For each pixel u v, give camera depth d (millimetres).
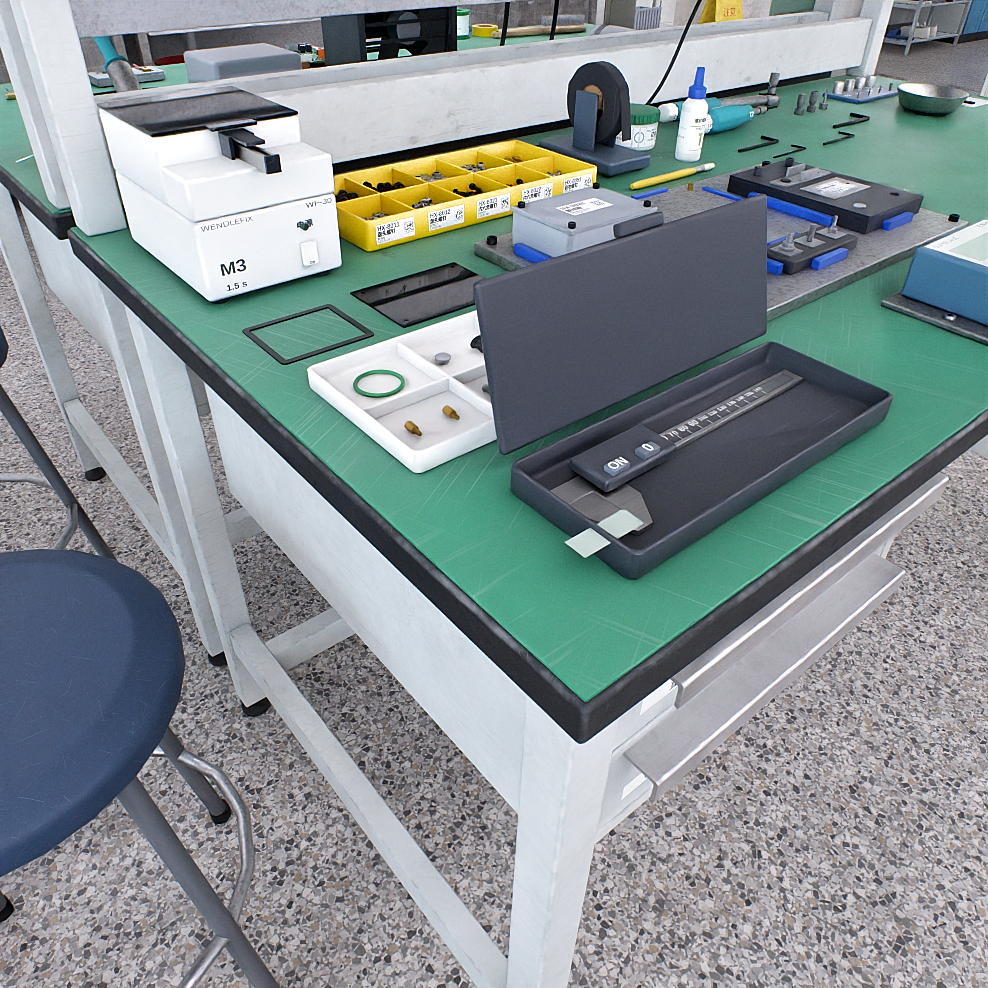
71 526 1299
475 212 809
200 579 1216
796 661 647
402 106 932
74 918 1007
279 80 916
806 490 470
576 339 462
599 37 1190
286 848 1087
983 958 987
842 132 1153
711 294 528
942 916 1028
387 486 465
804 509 455
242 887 841
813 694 1312
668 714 600
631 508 441
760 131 1155
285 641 1116
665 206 819
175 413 909
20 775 564
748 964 979
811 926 1017
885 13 1451
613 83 922
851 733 1252
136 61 3437
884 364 596
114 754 590
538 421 461
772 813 1142
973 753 1226
